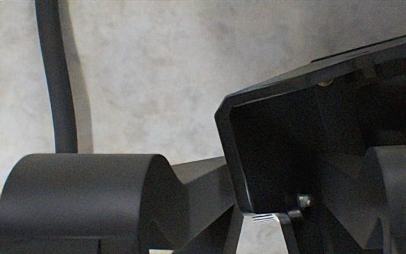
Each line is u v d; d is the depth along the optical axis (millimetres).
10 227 84
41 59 176
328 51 192
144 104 183
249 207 125
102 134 182
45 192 85
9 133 177
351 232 103
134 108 183
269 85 121
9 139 177
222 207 128
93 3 177
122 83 181
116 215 82
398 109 168
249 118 131
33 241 83
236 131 125
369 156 87
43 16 168
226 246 131
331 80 167
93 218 83
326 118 168
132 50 180
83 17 177
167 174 94
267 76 189
